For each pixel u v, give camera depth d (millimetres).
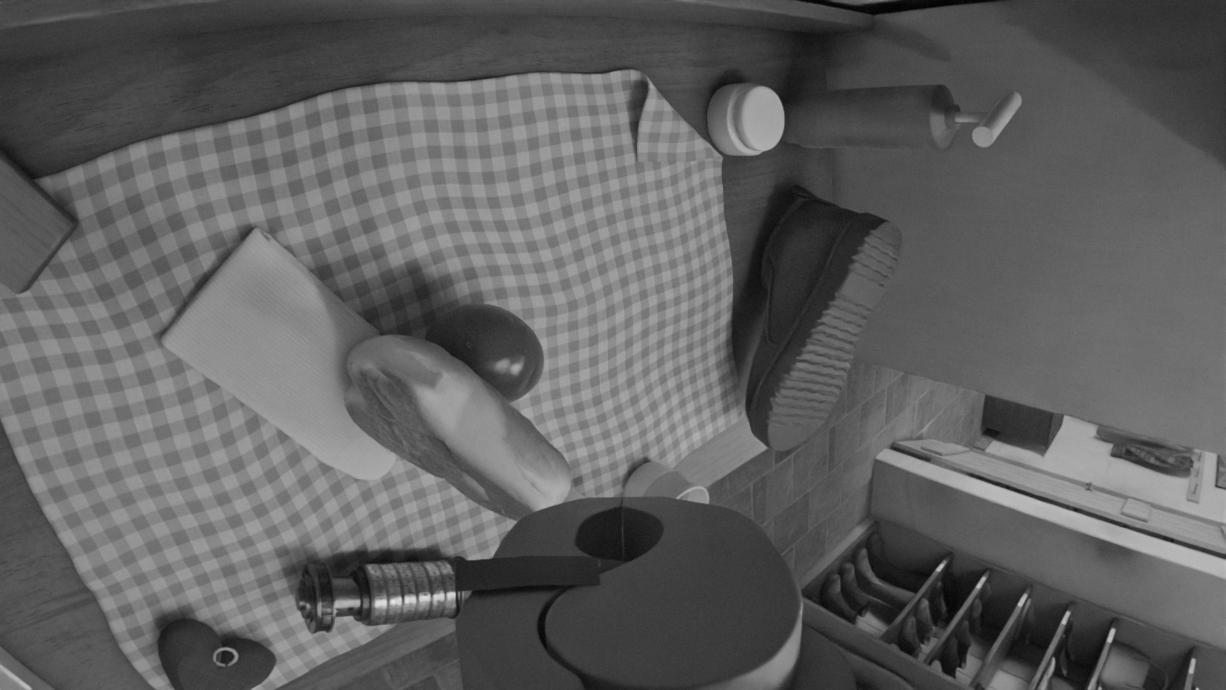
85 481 247
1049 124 500
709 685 70
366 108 345
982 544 2492
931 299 648
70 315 238
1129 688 1708
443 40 373
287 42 304
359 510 376
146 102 254
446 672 1381
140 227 262
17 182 200
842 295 546
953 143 582
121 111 245
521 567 103
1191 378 441
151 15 212
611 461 534
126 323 262
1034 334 561
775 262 599
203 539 298
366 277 364
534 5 379
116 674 255
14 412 217
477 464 281
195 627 279
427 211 386
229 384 297
